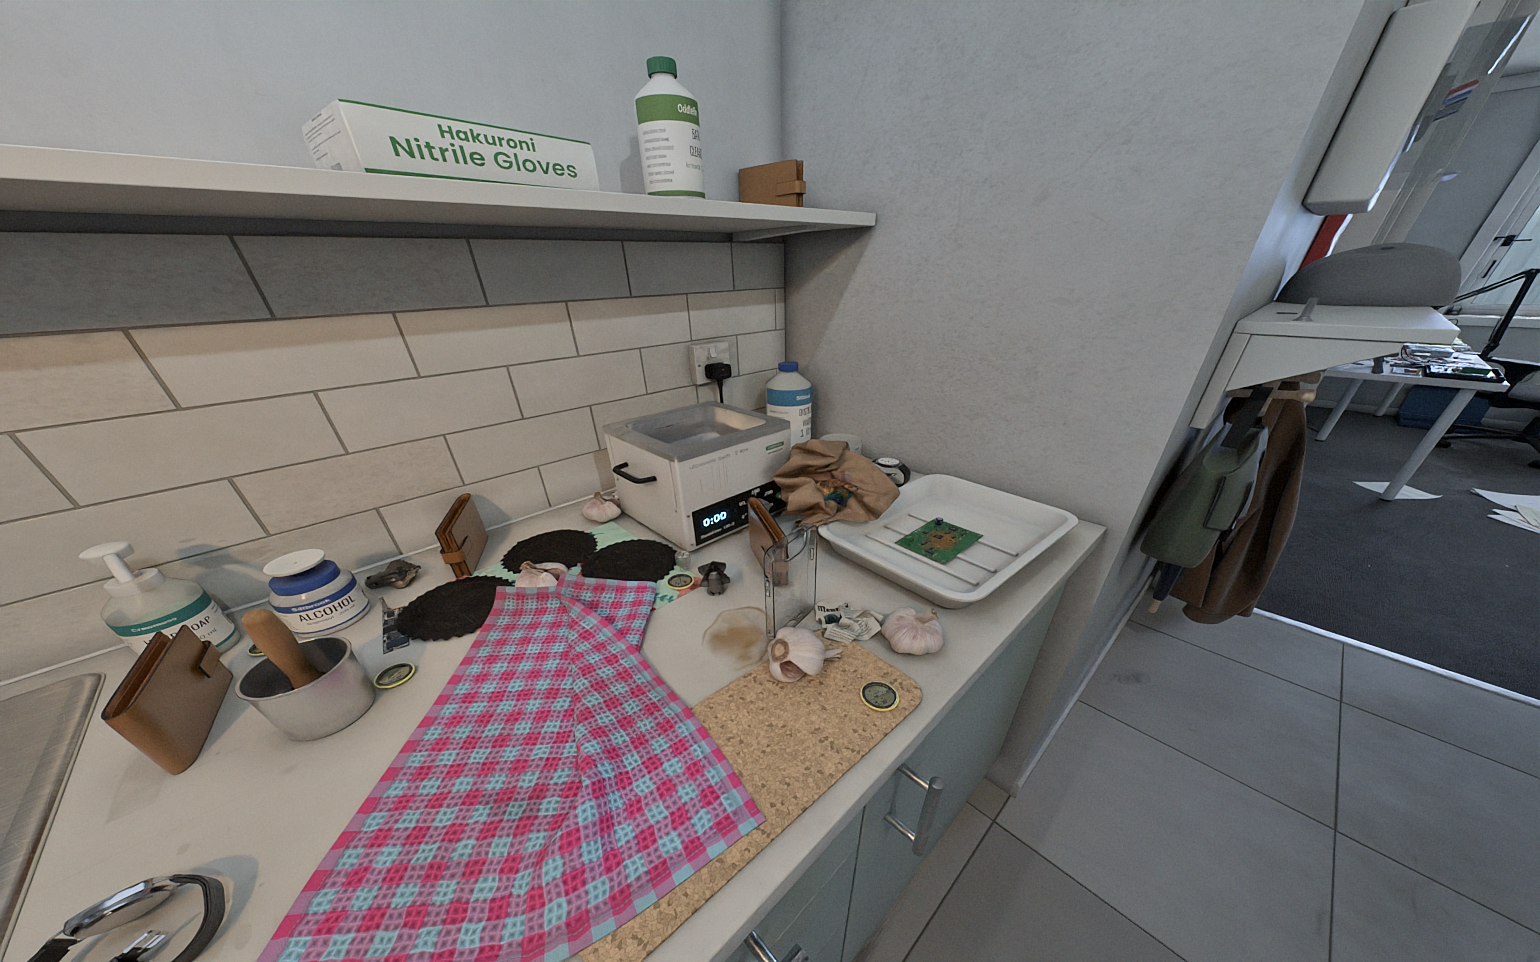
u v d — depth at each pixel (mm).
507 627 520
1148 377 592
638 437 629
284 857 321
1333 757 1104
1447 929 820
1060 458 702
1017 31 555
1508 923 825
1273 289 806
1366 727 1172
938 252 712
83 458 450
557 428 741
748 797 344
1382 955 792
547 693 438
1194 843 949
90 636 494
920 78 642
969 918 849
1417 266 722
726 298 860
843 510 697
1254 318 640
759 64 750
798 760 372
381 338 561
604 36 604
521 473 730
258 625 363
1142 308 571
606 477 831
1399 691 1265
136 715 351
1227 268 509
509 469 716
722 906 291
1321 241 989
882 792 472
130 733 348
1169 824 982
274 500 551
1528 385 2696
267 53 439
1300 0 417
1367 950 798
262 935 283
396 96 503
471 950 272
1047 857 933
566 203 463
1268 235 527
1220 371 652
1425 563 1779
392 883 303
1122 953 801
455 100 535
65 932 265
